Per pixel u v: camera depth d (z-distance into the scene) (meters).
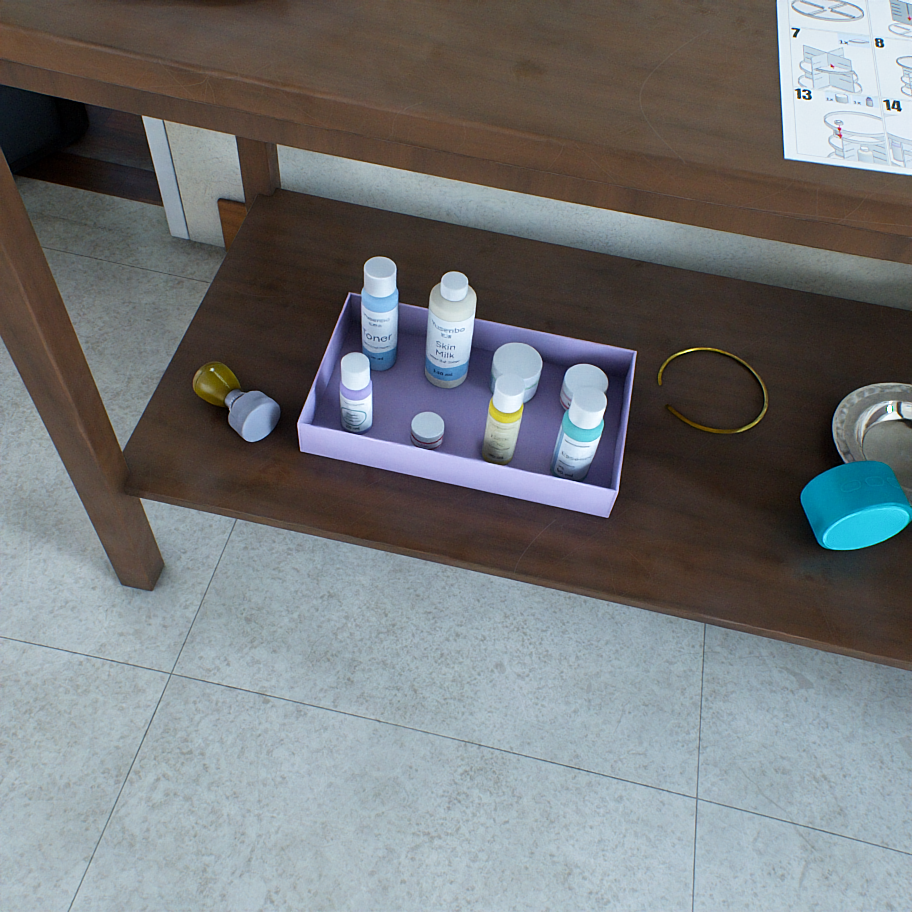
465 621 1.126
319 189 1.334
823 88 0.514
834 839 1.013
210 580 1.135
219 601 1.119
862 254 0.542
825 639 0.924
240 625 1.104
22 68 0.564
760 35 0.541
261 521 0.966
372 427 1.032
